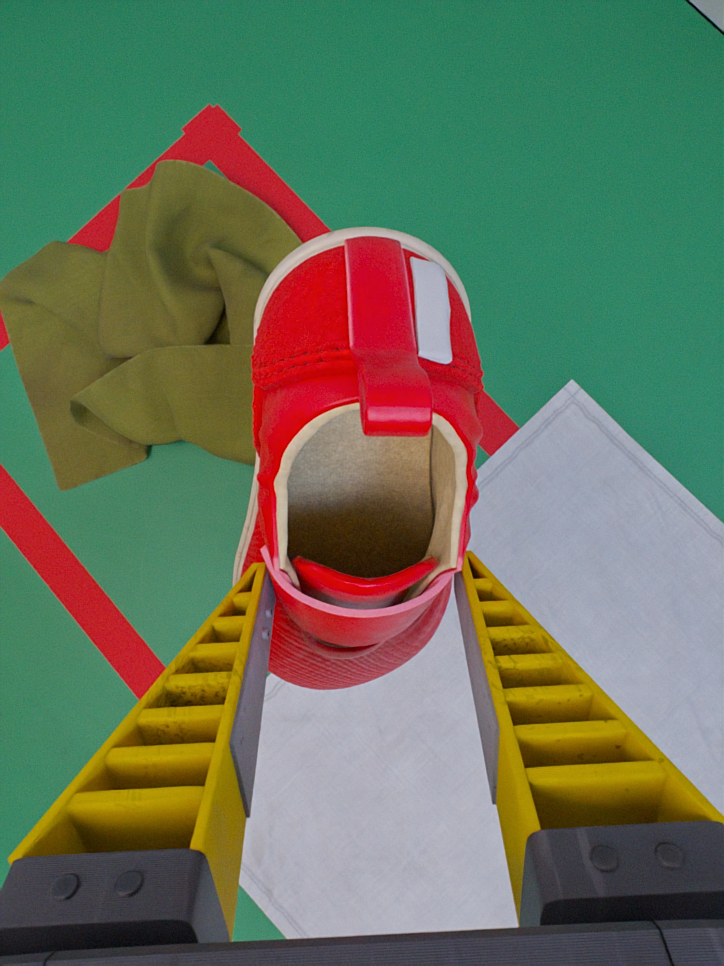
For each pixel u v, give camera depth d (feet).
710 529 1.471
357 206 1.601
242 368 1.502
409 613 0.618
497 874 1.439
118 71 1.680
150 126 1.660
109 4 1.699
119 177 1.654
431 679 1.486
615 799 0.448
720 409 1.495
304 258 0.579
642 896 0.370
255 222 1.593
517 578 1.492
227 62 1.660
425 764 1.471
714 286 1.521
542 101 1.590
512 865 0.463
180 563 1.555
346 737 1.489
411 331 0.493
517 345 1.542
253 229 1.603
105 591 1.562
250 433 1.513
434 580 0.626
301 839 1.476
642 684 1.452
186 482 1.571
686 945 0.329
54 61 1.696
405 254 0.562
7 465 1.608
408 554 0.870
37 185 1.668
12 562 1.585
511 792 0.449
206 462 1.572
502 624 0.610
